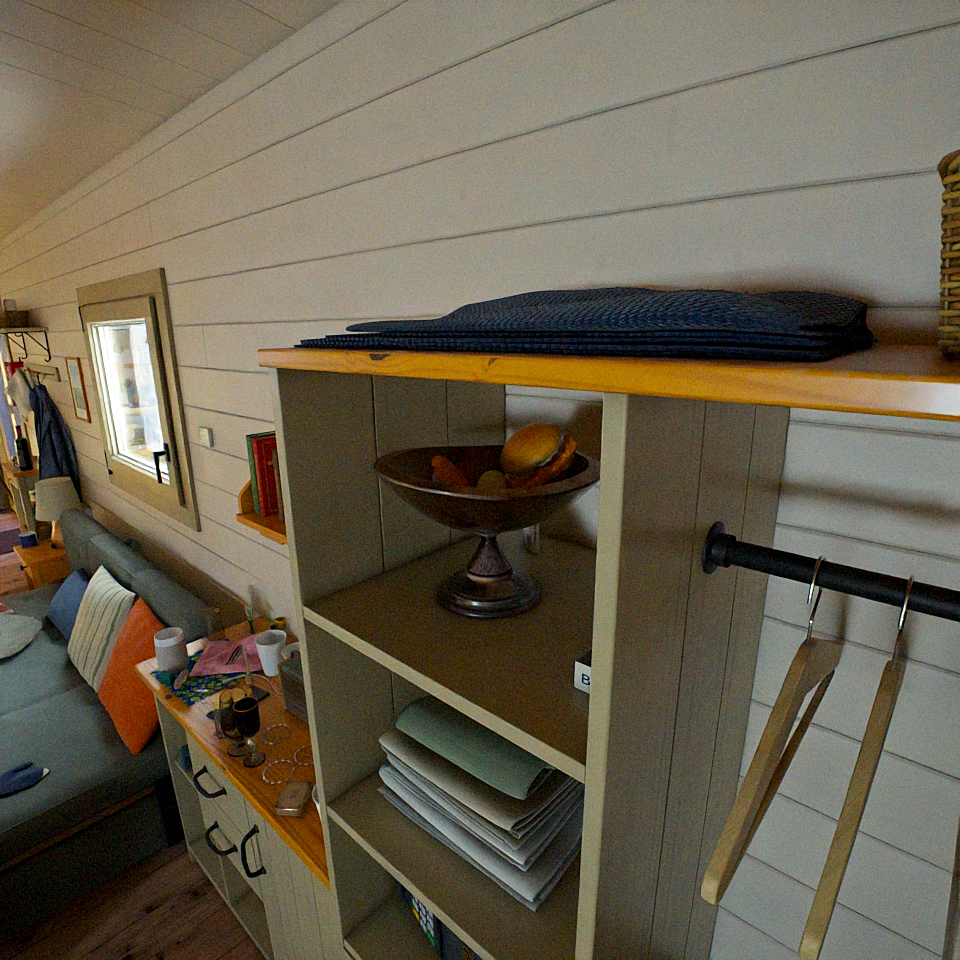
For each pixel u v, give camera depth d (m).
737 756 0.844
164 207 1.868
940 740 0.686
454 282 1.073
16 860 1.592
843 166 0.637
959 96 0.556
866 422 0.676
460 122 0.987
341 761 0.896
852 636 0.734
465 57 0.952
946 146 0.572
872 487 0.685
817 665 0.576
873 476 0.682
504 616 0.751
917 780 0.712
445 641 0.698
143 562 2.361
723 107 0.707
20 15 1.200
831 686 0.764
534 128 0.895
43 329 3.264
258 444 1.429
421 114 1.043
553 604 0.787
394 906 1.022
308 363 0.628
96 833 1.741
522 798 0.728
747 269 0.730
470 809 0.761
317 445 0.769
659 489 0.460
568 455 0.756
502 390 1.036
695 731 0.655
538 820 0.737
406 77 1.047
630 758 0.516
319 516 0.790
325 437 0.776
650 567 0.473
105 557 2.488
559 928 0.692
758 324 0.394
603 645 0.452
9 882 1.575
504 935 0.685
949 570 0.648
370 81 1.112
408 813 0.862
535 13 0.848
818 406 0.304
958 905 0.367
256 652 1.743
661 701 0.550
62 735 1.907
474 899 0.731
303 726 1.431
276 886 1.275
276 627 1.717
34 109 1.689
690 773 0.671
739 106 0.694
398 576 0.882
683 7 0.711
